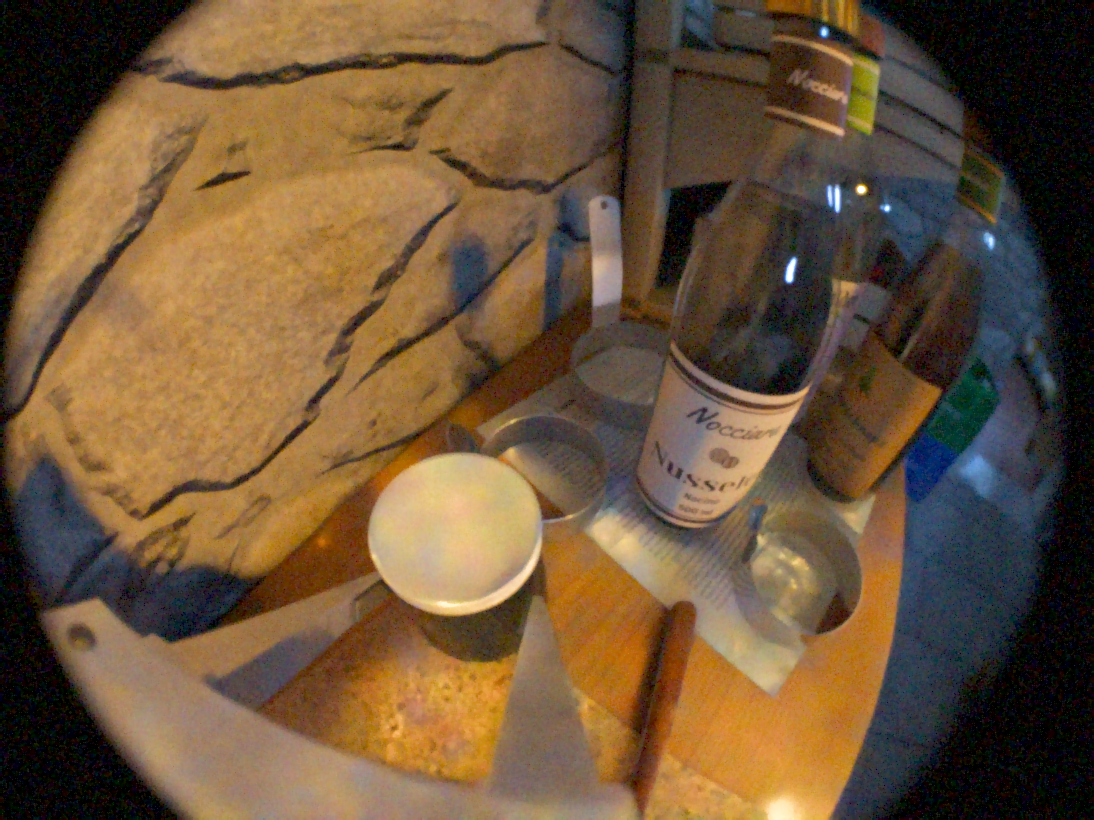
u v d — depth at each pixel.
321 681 0.161
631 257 0.426
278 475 0.197
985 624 0.774
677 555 0.215
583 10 0.207
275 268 0.151
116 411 0.106
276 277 0.153
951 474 1.347
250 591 0.202
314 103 0.124
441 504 0.142
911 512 1.243
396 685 0.164
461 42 0.159
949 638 0.815
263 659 0.070
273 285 0.154
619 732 0.148
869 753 0.641
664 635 0.183
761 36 0.220
